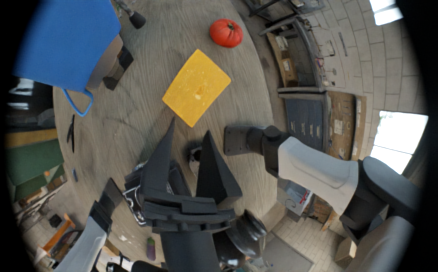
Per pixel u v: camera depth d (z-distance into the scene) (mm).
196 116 238
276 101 1486
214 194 109
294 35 948
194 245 66
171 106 214
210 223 81
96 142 151
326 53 517
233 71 295
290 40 1149
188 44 233
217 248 195
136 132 219
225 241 217
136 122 215
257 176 387
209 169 125
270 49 1346
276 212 2069
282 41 1091
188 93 224
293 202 1016
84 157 111
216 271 54
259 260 1500
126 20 99
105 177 174
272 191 452
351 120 426
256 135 294
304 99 1050
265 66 1330
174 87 210
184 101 223
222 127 305
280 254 1333
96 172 150
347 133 570
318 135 963
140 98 211
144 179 62
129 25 119
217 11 235
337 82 556
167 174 76
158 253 268
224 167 117
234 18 264
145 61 196
